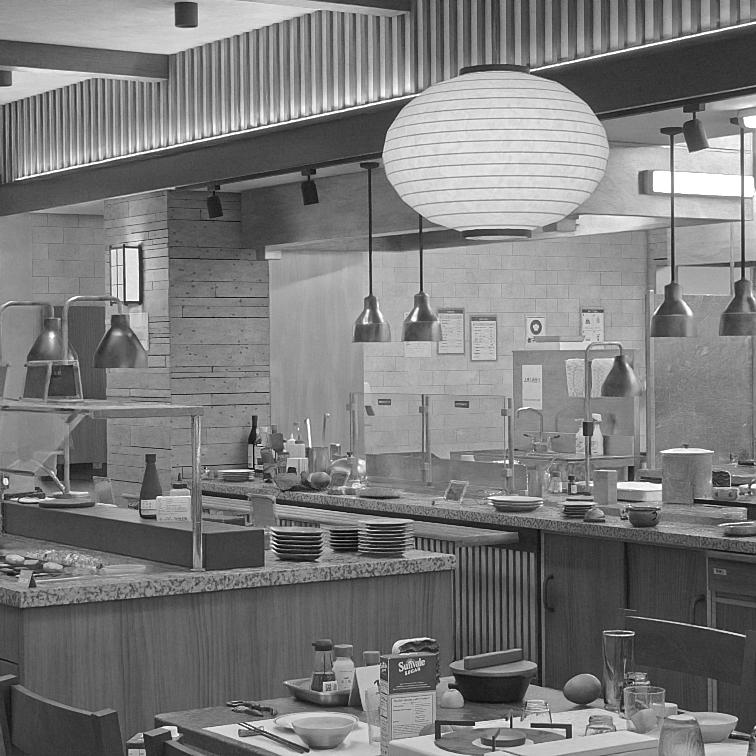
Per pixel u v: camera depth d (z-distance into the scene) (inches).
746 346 407.45
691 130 252.93
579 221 359.48
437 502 316.20
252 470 376.84
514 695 147.01
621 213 305.55
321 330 403.53
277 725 138.97
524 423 469.80
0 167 436.29
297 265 400.13
